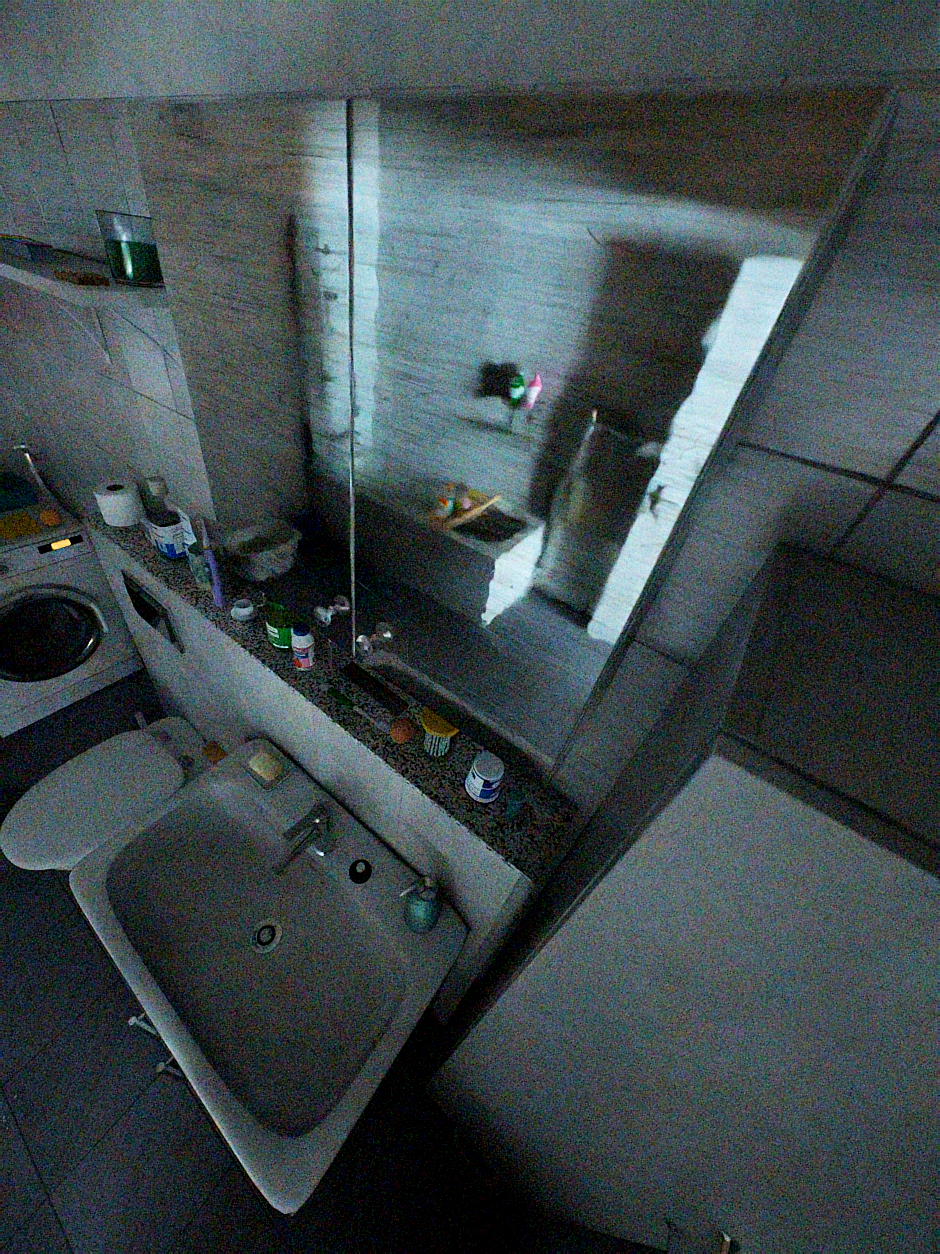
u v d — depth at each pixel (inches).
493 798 30.76
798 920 9.54
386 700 36.43
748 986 11.35
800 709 10.13
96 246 36.64
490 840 28.82
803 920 9.47
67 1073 49.18
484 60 16.36
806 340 14.42
